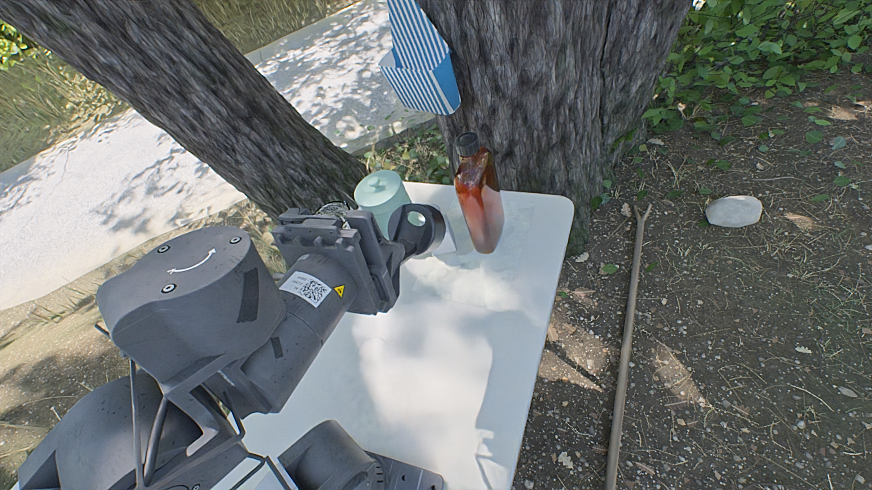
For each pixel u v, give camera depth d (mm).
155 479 154
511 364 463
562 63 803
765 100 1475
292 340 213
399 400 475
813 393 866
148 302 141
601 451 916
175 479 150
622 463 896
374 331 551
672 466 864
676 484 842
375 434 457
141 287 149
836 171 1197
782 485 780
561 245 550
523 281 531
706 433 882
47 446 167
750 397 899
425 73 710
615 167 1483
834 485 762
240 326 168
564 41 768
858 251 1028
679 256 1177
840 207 1116
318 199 1528
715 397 921
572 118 959
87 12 922
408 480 405
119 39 980
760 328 984
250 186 1422
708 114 1470
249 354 185
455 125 961
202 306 151
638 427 930
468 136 433
